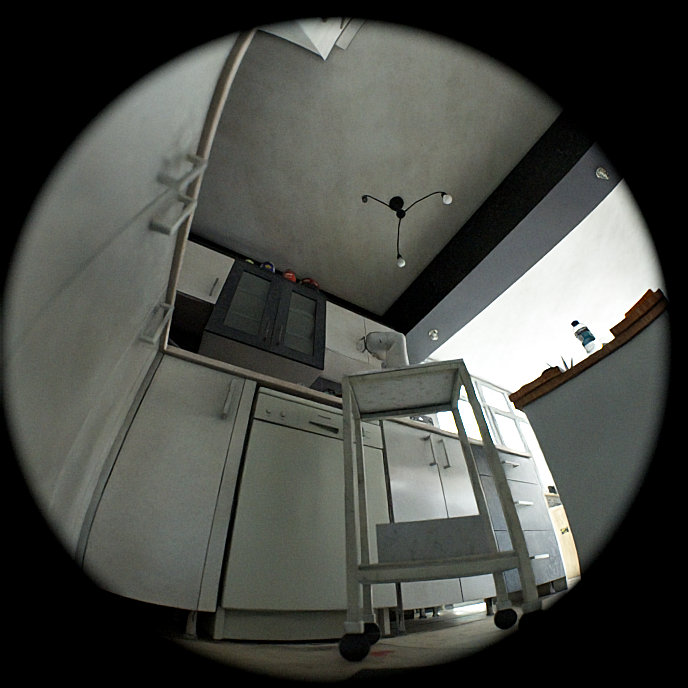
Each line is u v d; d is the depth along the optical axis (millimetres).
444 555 682
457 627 926
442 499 1295
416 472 1320
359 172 2147
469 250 2279
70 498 512
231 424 1031
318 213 2388
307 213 2387
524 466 1792
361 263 2741
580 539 800
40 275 246
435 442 1509
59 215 239
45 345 299
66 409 410
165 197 522
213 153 2018
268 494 943
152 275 644
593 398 937
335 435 1216
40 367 300
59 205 232
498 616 704
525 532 1424
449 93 1727
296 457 1074
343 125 1905
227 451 981
